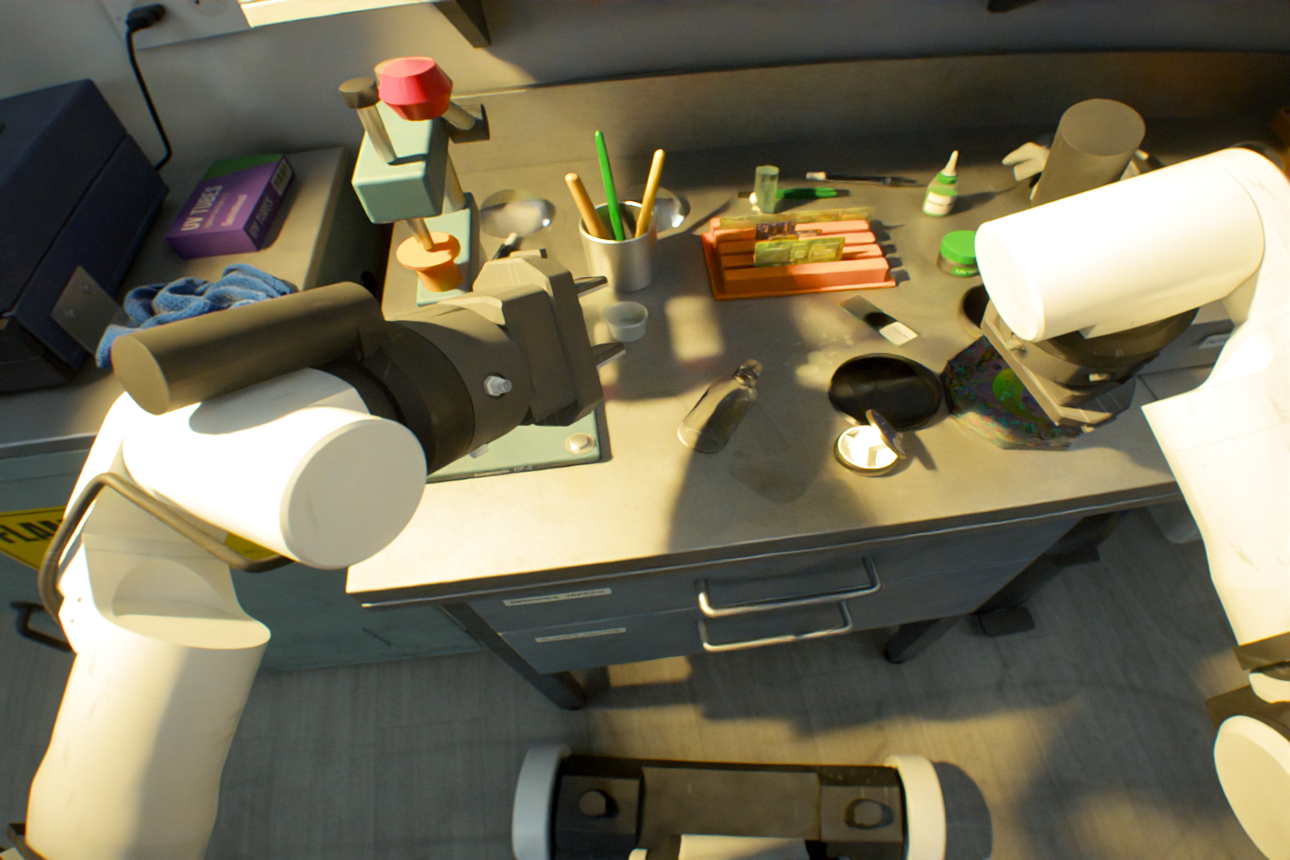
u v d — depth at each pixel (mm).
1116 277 279
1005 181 806
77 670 236
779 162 842
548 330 400
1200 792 1070
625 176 833
